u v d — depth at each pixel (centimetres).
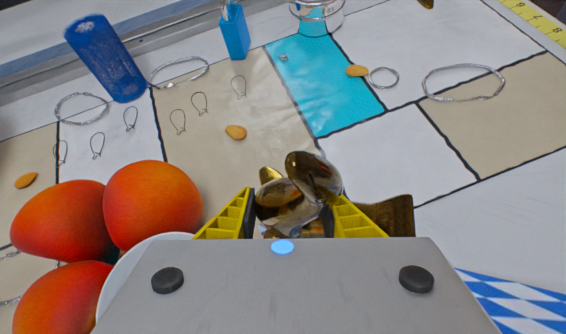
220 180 29.7
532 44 32.1
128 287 6.1
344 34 37.0
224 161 30.6
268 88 34.5
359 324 5.1
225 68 37.2
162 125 34.2
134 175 22.4
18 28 49.2
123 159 32.7
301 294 5.8
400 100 31.1
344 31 37.3
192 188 24.7
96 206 23.9
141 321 5.3
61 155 34.3
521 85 29.8
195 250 7.1
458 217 24.8
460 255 23.4
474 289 18.5
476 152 27.1
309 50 36.5
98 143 34.3
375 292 5.7
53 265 27.9
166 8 43.4
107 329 5.2
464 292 5.6
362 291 5.8
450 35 34.4
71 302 18.9
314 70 34.8
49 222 21.9
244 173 29.6
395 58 33.9
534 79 29.9
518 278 22.1
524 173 25.7
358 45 35.7
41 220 21.9
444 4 37.0
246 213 13.4
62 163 33.7
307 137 30.5
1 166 34.8
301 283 6.0
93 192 24.4
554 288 21.5
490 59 31.9
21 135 36.8
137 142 33.5
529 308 17.0
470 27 34.5
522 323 16.0
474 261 23.1
